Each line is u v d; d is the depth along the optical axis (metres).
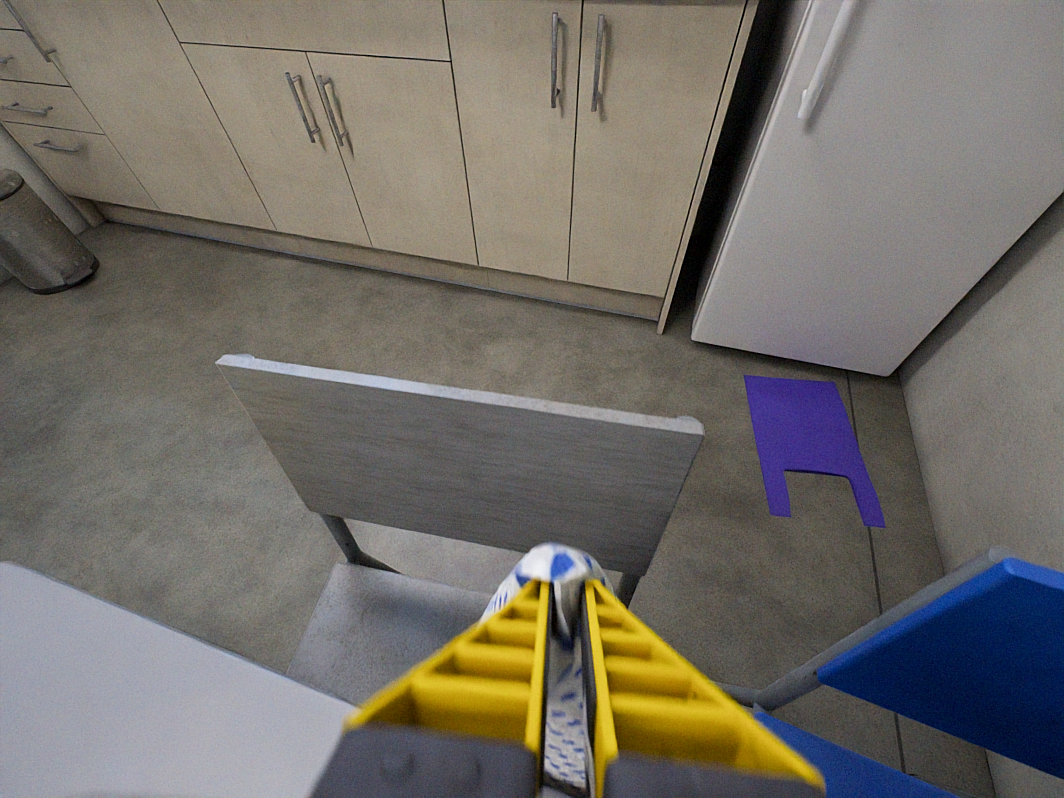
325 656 0.568
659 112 1.014
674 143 1.053
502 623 0.108
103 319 1.660
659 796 0.065
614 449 0.354
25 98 1.571
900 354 1.236
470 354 1.484
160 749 0.292
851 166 0.941
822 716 0.875
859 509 1.118
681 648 0.953
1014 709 0.341
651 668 0.093
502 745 0.072
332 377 0.370
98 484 1.245
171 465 1.273
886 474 1.172
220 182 1.590
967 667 0.329
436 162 1.276
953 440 1.084
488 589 1.039
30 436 1.353
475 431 0.374
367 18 1.051
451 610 0.594
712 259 1.342
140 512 1.190
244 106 1.328
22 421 1.388
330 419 0.406
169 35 1.233
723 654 0.943
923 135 0.868
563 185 1.213
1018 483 0.890
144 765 0.288
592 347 1.482
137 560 1.112
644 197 1.170
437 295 1.669
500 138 1.168
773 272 1.168
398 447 0.414
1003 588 0.269
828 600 0.997
